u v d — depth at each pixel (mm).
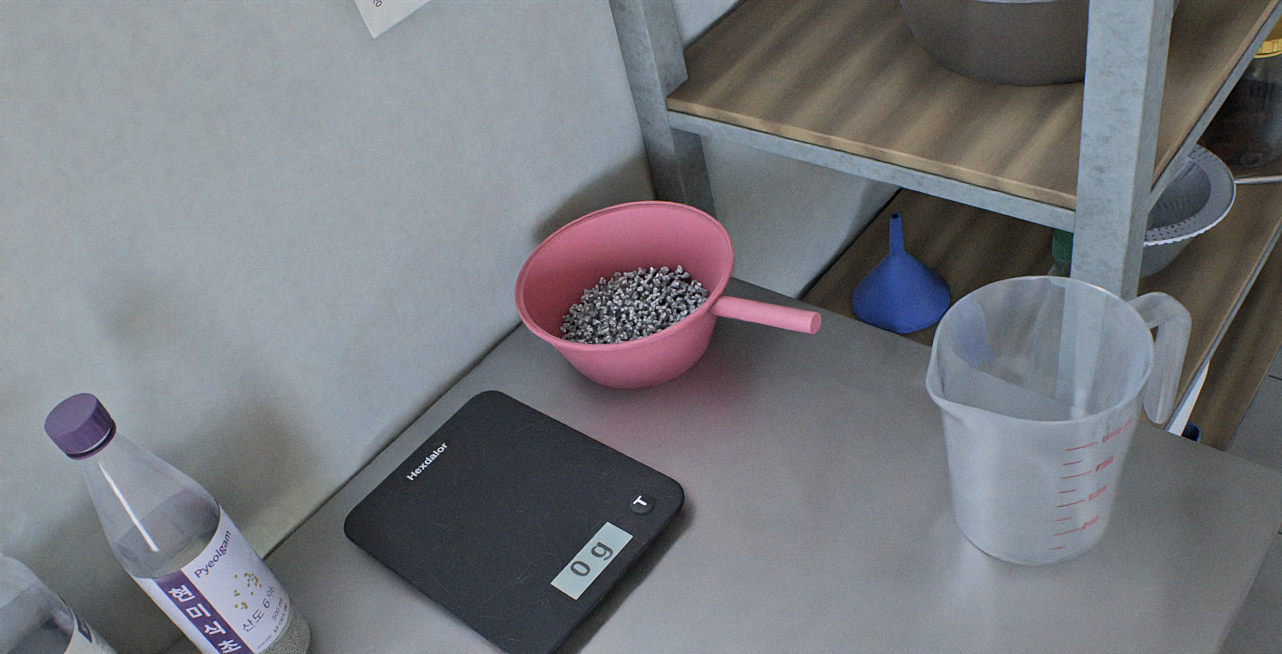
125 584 739
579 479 775
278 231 737
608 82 933
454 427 845
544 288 886
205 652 700
